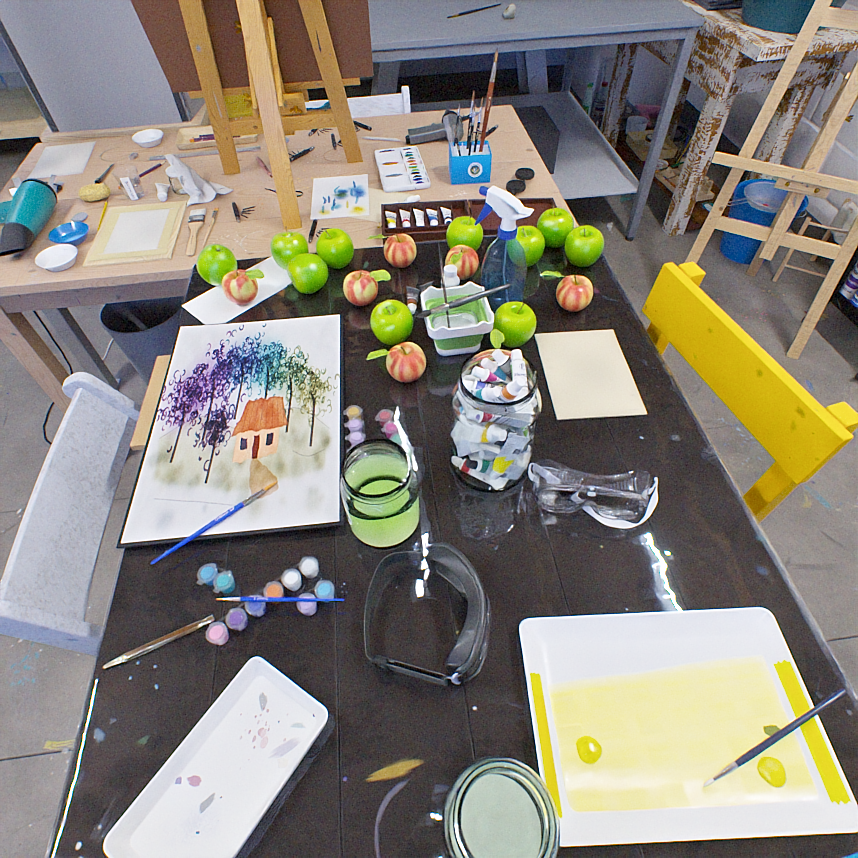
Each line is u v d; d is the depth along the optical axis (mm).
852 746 601
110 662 670
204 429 889
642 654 661
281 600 694
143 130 1673
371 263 1198
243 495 806
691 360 1002
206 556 765
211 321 1082
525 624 674
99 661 679
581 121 2851
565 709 624
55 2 1478
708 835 538
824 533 1588
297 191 1450
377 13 2016
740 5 2099
